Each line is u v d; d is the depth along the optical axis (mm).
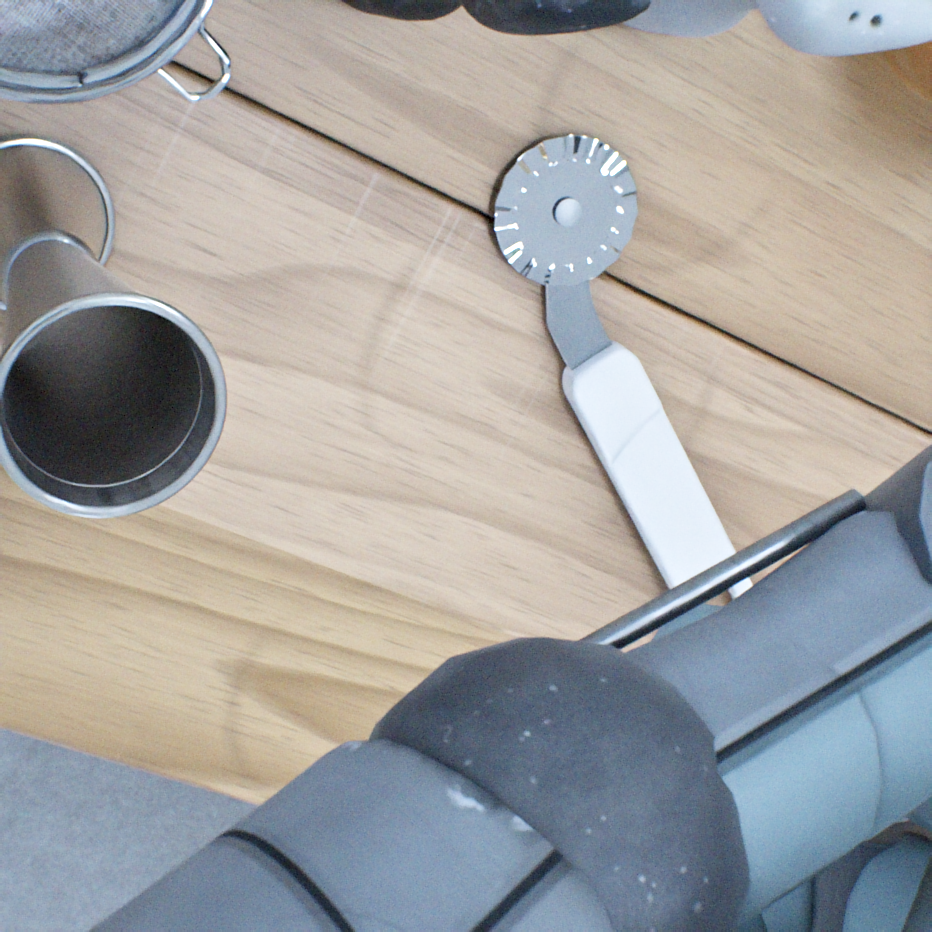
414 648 559
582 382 529
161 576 523
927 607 134
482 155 505
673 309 544
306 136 489
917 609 134
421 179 503
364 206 500
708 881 119
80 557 514
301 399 516
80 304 359
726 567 141
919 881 192
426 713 123
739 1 444
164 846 1459
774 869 126
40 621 517
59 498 374
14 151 461
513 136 506
